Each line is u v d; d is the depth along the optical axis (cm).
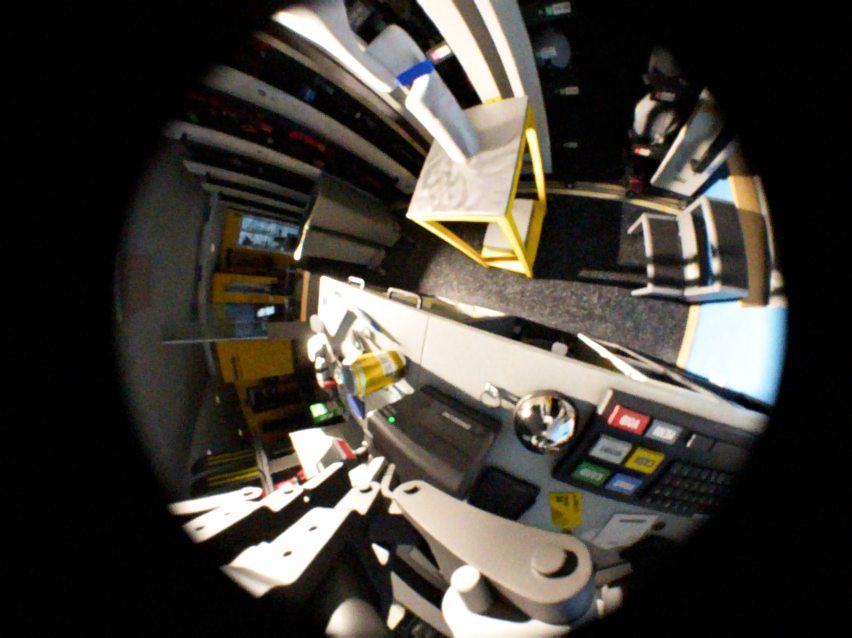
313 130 53.4
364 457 28.7
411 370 30.1
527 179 85.0
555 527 13.0
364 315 38.0
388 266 164.9
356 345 42.2
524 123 26.0
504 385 20.6
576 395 15.5
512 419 19.7
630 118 28.4
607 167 58.5
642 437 9.0
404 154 102.3
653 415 8.8
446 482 10.8
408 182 118.7
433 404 21.8
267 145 57.0
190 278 98.1
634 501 7.0
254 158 56.0
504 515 17.1
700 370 26.3
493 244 79.5
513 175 28.7
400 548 15.7
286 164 79.1
